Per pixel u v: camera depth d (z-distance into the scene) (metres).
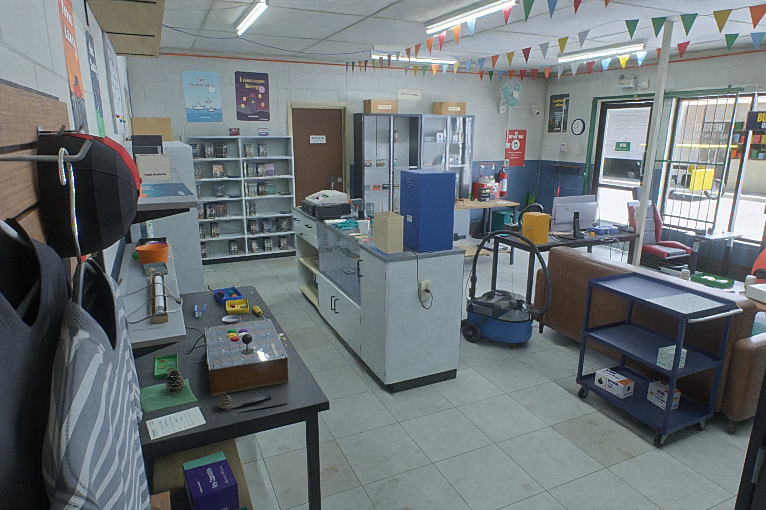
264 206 6.545
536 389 3.272
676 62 6.053
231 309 2.254
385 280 2.993
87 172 0.703
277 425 1.519
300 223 4.684
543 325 4.153
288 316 4.520
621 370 3.306
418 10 3.841
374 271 3.137
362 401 3.117
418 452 2.628
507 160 8.021
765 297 3.678
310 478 1.609
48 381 0.426
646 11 3.833
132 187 0.773
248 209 6.233
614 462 2.557
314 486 1.623
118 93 3.024
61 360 0.374
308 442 1.579
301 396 1.577
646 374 3.226
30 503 0.337
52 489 0.322
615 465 2.534
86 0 1.827
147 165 1.710
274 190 6.441
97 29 2.201
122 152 0.938
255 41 5.250
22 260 0.508
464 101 7.473
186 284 2.639
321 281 4.238
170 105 5.817
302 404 1.532
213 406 1.518
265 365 1.611
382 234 3.086
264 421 1.471
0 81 0.607
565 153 7.831
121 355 0.540
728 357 2.737
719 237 5.146
